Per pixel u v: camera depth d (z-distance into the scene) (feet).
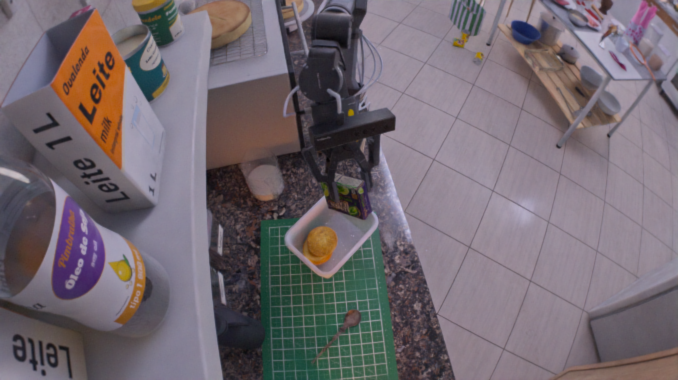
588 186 6.287
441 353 2.228
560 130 7.094
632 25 4.954
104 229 0.622
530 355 4.642
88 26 0.605
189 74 1.269
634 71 4.681
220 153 2.827
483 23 9.287
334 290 2.484
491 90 7.694
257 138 2.778
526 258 5.536
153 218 0.942
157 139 1.021
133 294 0.633
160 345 0.753
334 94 1.411
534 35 7.621
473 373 4.582
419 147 6.788
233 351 2.246
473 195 6.216
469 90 7.668
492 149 6.770
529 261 5.504
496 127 7.084
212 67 2.304
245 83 2.231
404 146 6.801
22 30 0.962
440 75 7.918
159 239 0.908
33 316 0.748
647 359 2.353
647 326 3.252
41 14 1.097
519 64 8.293
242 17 2.379
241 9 2.439
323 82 1.447
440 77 7.880
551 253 5.557
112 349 0.733
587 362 4.423
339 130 1.464
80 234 0.477
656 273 4.037
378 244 2.669
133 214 0.949
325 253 2.439
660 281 3.132
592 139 6.976
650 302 3.249
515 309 5.077
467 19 8.439
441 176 6.435
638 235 5.614
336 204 2.017
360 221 2.633
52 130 0.583
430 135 6.947
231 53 2.290
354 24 2.407
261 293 2.469
